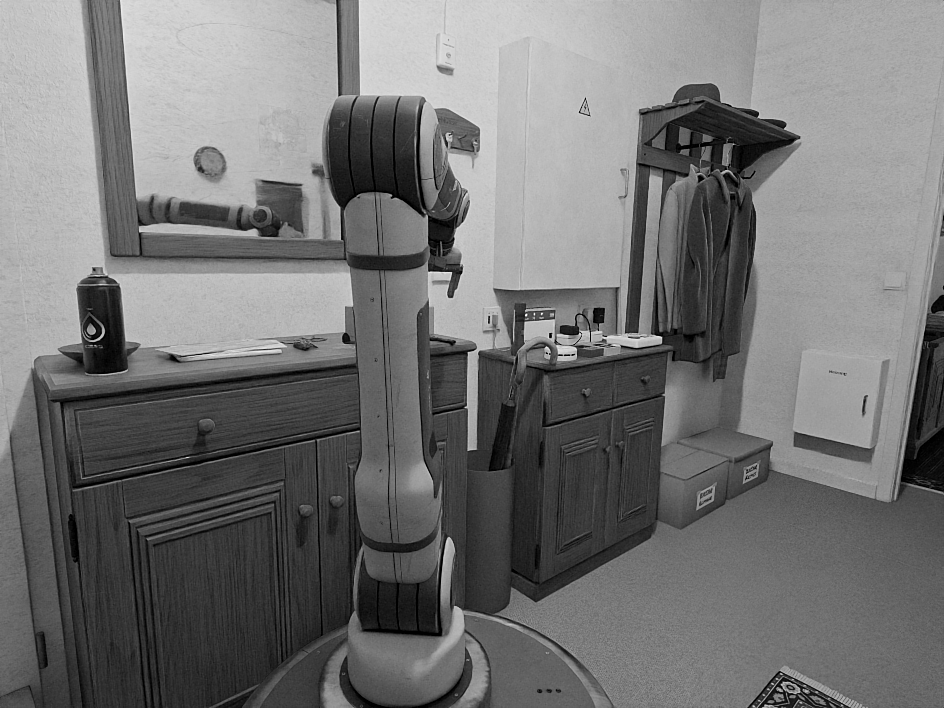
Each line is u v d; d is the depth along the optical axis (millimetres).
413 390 663
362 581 772
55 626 1228
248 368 1091
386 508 694
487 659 886
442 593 773
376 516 701
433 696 786
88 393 922
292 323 1498
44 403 1170
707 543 2259
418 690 774
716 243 2396
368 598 769
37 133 1101
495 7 1789
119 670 1023
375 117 556
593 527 1982
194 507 1066
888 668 1580
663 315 2450
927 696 1480
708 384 3134
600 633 1701
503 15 1814
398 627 788
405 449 681
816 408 2775
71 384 912
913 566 2119
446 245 1180
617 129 2054
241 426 1105
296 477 1198
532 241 1847
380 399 659
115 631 1009
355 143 554
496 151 1877
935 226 2478
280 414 1154
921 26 2431
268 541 1168
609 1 2139
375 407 664
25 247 1114
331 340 1424
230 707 1167
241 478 1120
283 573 1208
